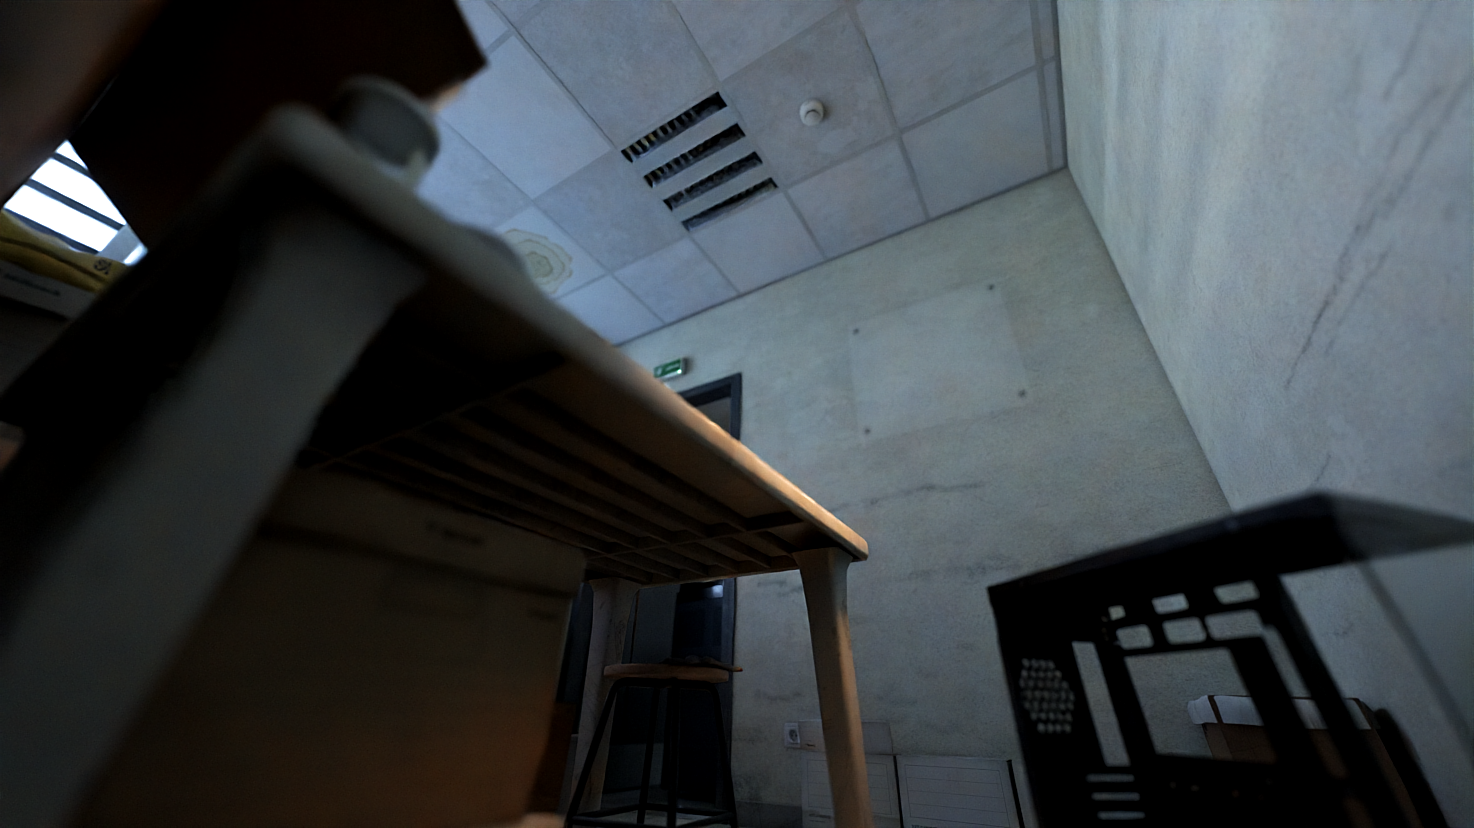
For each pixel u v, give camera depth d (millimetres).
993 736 1725
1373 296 813
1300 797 594
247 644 376
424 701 453
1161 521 1754
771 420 2820
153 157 792
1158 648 751
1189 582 729
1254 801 637
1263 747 1173
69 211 2588
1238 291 1218
